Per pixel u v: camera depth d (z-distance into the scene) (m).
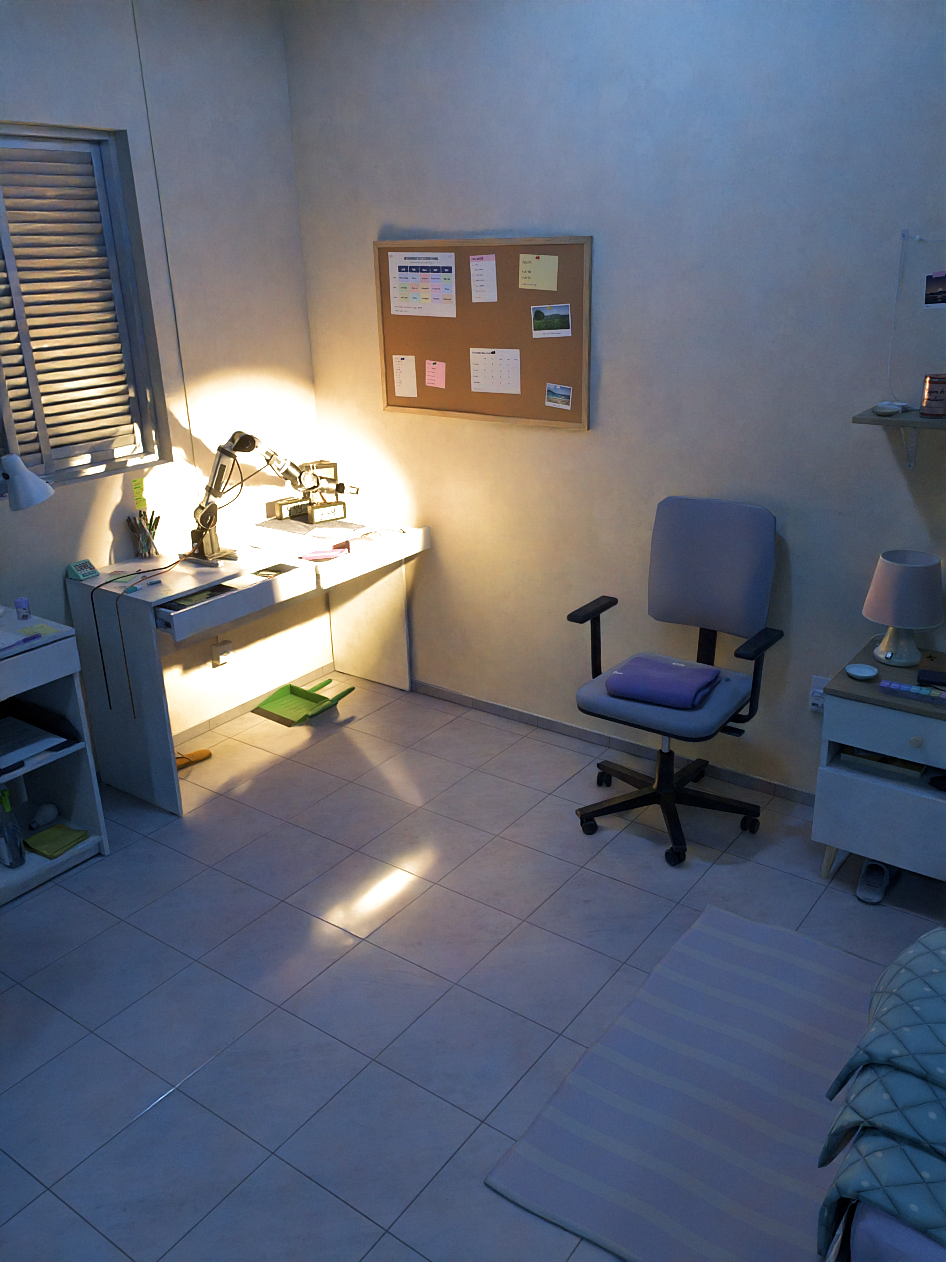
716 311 3.117
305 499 4.101
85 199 3.395
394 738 3.974
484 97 3.354
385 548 3.842
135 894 3.079
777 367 3.060
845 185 2.809
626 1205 2.057
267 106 3.747
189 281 3.620
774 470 3.160
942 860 2.777
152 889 3.100
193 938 2.878
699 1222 2.023
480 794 3.561
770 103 2.858
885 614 2.859
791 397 3.063
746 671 3.426
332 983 2.689
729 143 2.951
